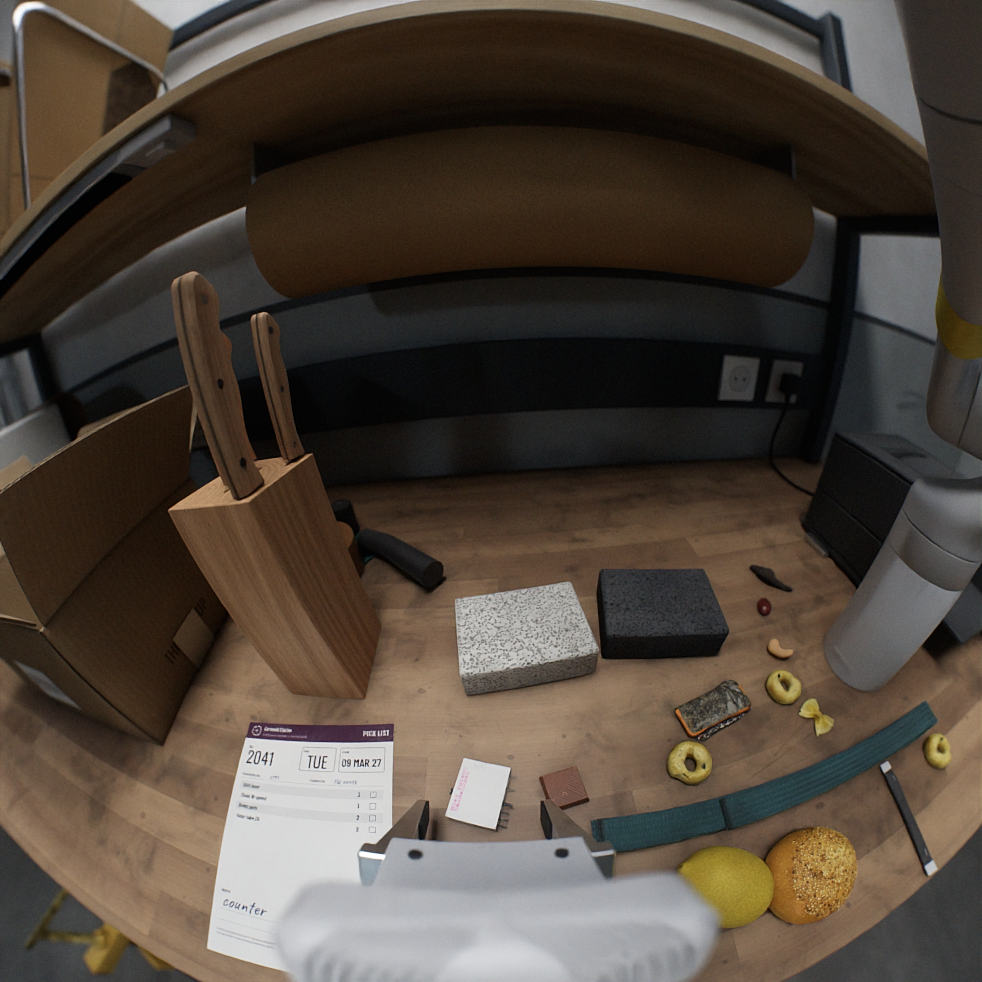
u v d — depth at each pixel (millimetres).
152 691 211
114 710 163
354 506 578
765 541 429
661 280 496
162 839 123
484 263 319
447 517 535
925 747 134
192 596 302
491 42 141
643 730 242
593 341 519
